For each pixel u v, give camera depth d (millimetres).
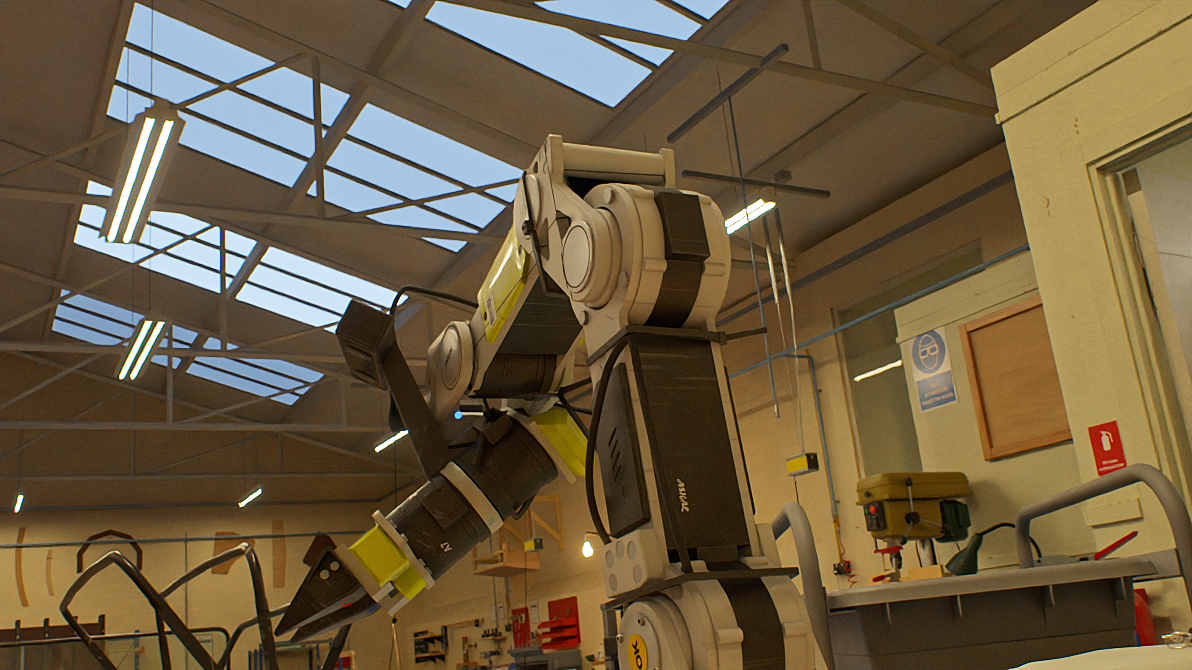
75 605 14690
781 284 9353
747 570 485
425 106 7910
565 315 683
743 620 475
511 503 737
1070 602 1479
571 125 8273
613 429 537
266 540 16142
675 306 550
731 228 6876
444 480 729
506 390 730
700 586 481
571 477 745
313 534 16428
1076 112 2746
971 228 7590
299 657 15893
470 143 8718
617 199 548
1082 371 2698
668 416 533
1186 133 2520
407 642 16696
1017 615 1481
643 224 536
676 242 536
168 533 15516
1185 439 2805
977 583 1457
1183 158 3195
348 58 7960
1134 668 629
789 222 9021
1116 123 2631
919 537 4505
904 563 7986
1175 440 2510
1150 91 2573
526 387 733
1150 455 2514
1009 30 6637
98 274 12362
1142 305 2600
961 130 7579
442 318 11931
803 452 6736
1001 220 7370
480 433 740
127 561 1885
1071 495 1798
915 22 6706
